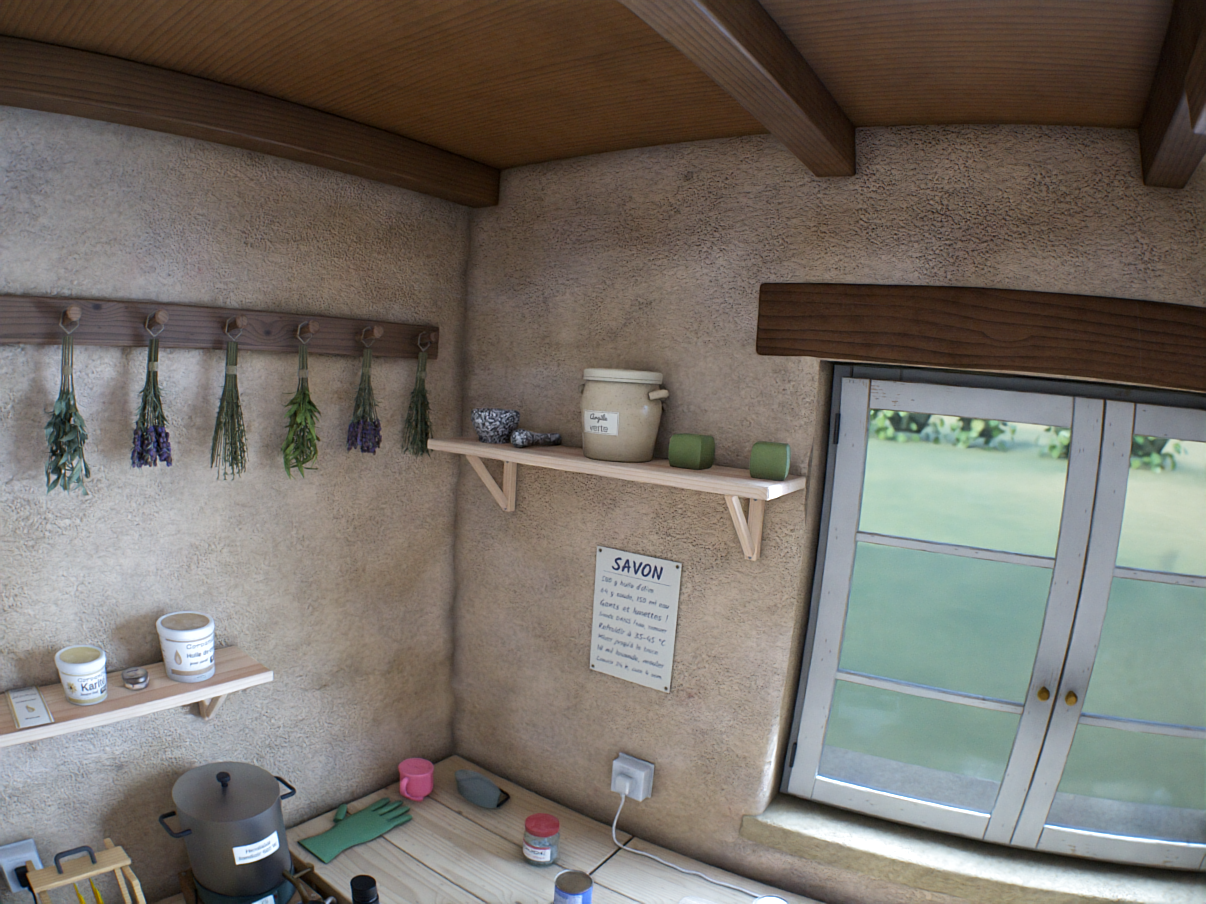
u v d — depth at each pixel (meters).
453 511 1.810
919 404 1.244
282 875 1.080
